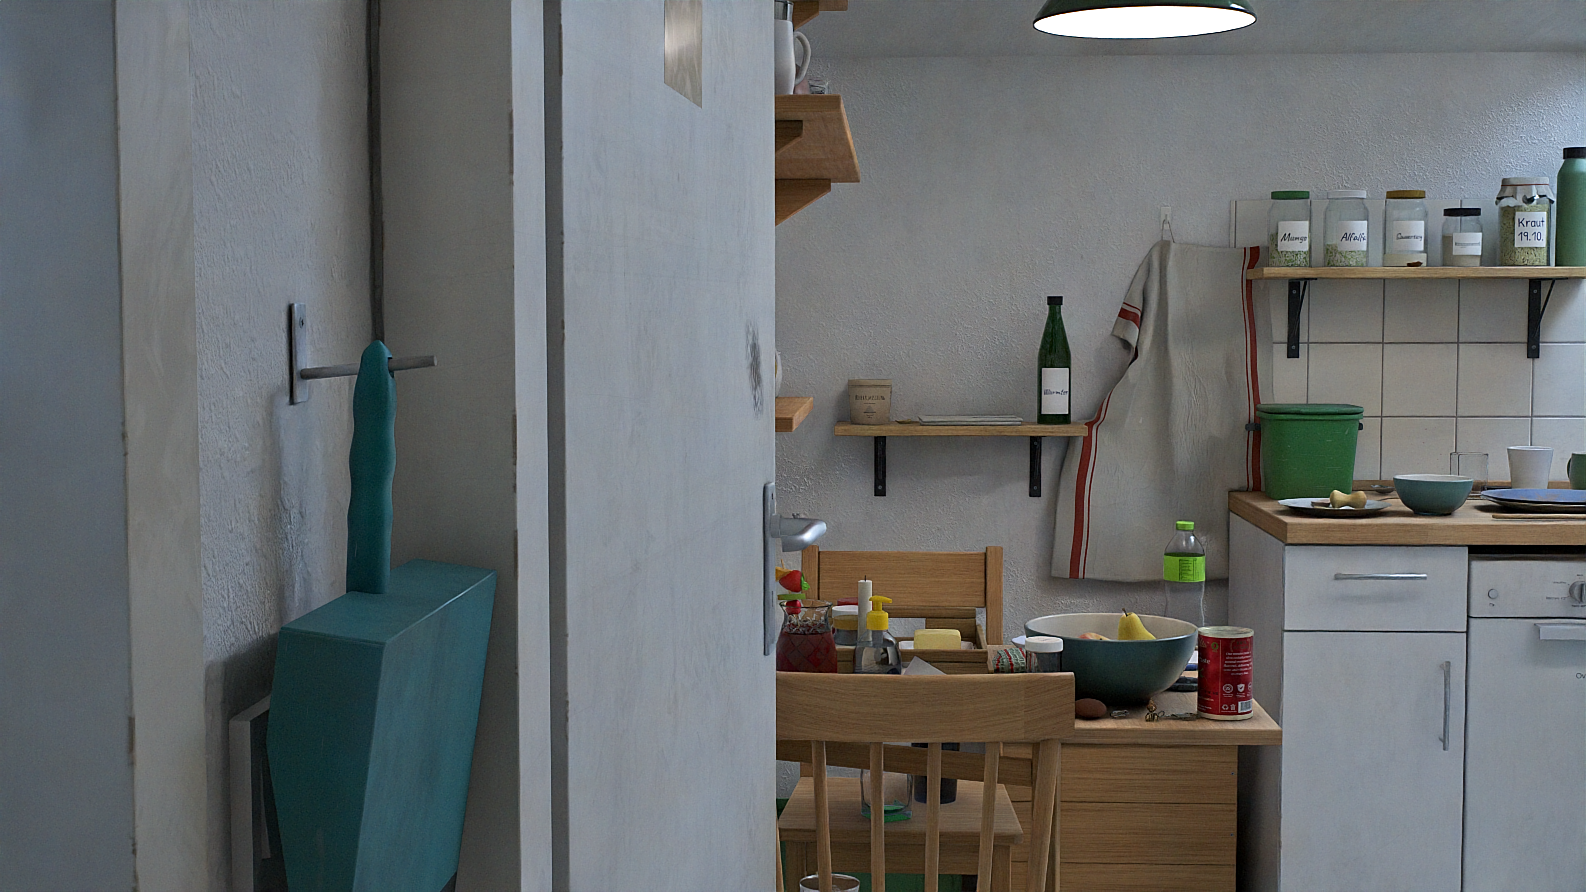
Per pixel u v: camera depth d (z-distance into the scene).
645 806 1.509
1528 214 3.770
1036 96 3.956
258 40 0.920
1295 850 3.431
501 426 1.114
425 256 1.110
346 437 1.069
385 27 1.102
